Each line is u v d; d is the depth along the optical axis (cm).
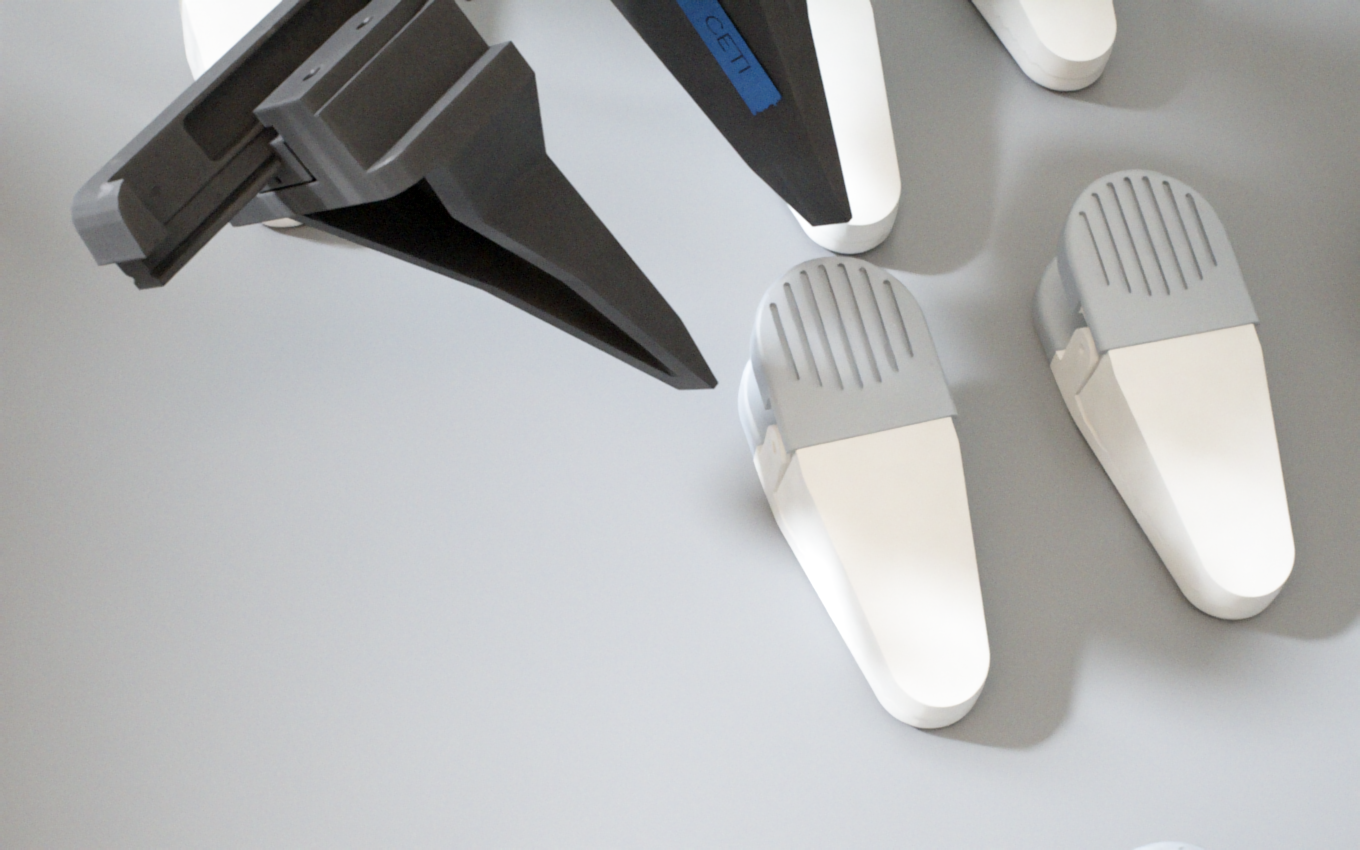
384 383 39.4
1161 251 39.2
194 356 39.3
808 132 36.3
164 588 36.9
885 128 41.5
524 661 36.7
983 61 44.7
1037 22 43.5
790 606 37.7
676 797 35.7
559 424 39.2
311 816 35.0
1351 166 44.0
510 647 36.8
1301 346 41.6
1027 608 38.1
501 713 36.2
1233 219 43.1
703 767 36.0
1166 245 39.4
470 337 40.1
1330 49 45.7
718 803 35.7
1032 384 40.6
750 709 36.6
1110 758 36.7
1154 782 36.6
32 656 36.0
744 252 41.6
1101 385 38.7
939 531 36.7
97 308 39.7
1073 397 39.9
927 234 42.2
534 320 40.4
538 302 35.0
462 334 40.1
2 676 35.8
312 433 38.7
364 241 34.3
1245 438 38.2
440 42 29.9
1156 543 38.6
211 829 34.7
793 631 37.5
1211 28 45.7
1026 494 39.3
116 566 37.0
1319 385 41.1
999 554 38.6
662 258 41.4
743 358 40.3
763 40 35.5
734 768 36.0
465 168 29.8
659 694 36.6
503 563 37.7
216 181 29.9
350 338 39.8
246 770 35.3
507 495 38.4
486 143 30.0
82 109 42.0
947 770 36.4
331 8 31.4
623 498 38.6
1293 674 37.9
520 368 39.8
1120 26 45.5
